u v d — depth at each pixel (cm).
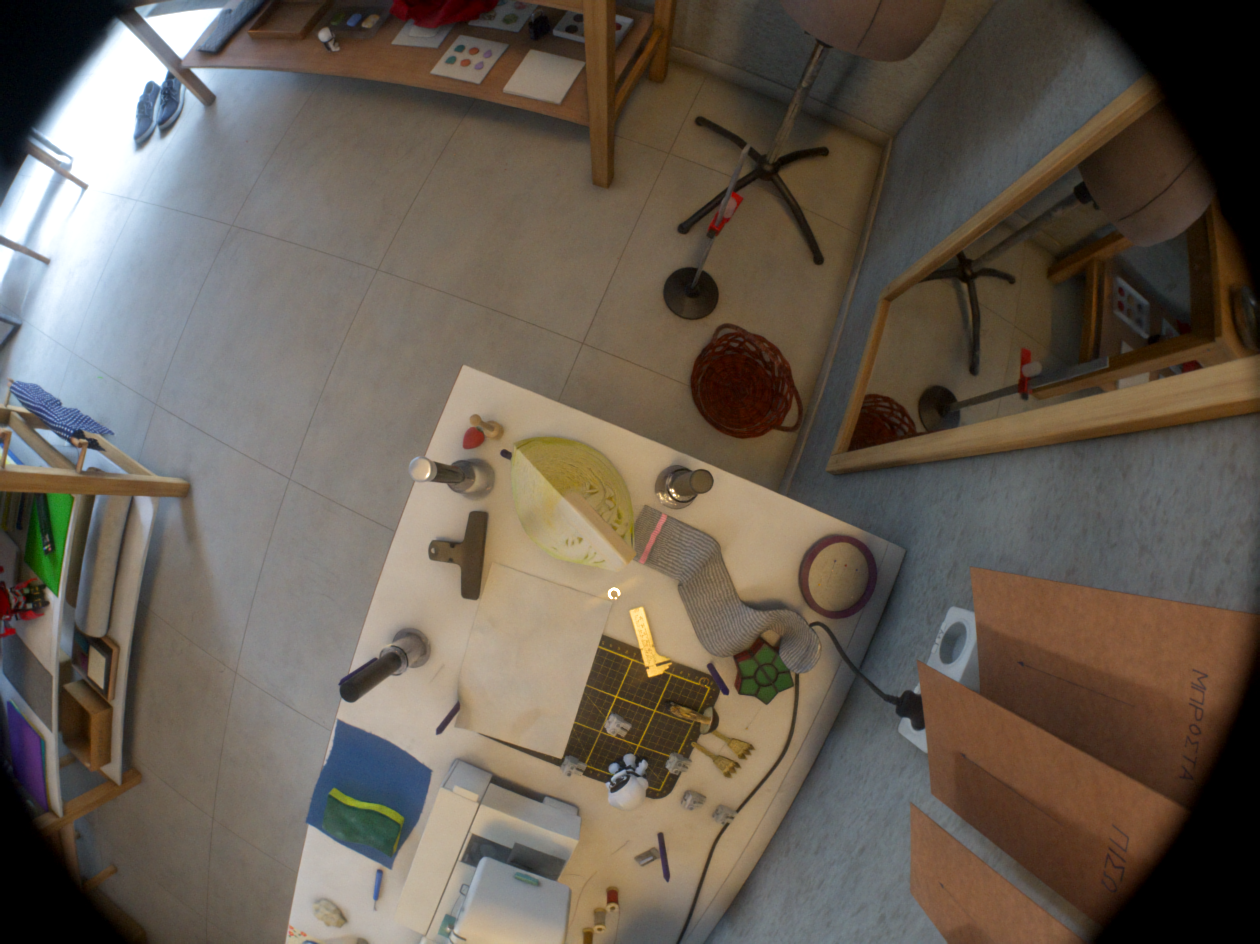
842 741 64.9
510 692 69.0
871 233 139.3
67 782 139.0
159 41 109.1
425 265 147.2
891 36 62.2
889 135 142.1
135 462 133.2
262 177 149.0
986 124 77.3
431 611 69.8
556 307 146.5
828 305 146.6
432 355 146.0
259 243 147.9
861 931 40.4
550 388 145.6
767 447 144.9
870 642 69.9
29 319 147.7
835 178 148.4
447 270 147.1
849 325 134.6
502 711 68.9
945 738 35.4
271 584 143.3
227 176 149.2
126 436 145.3
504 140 148.9
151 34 103.9
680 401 145.4
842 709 68.9
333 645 142.6
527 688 69.0
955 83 96.6
